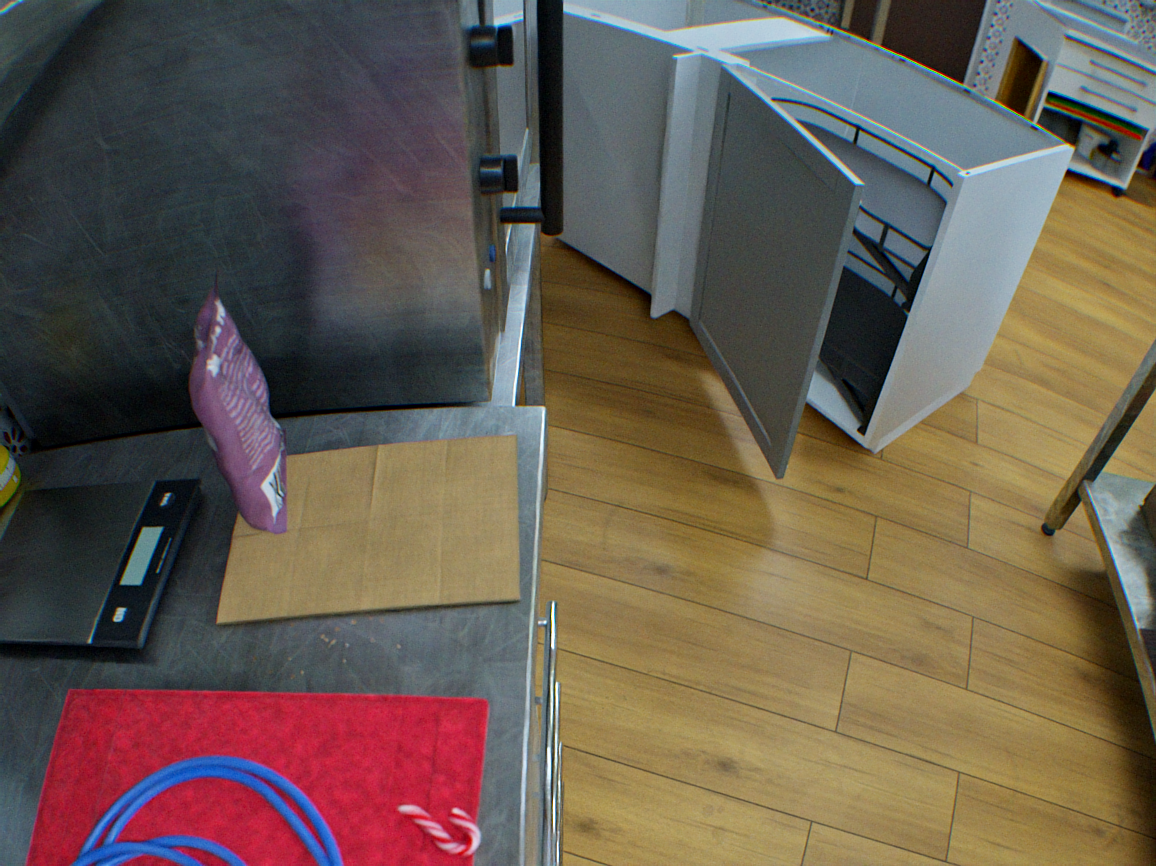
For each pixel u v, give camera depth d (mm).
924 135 1500
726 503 1758
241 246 562
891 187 1487
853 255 1849
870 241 1383
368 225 560
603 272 2100
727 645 1615
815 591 1673
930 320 1441
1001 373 2008
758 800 1491
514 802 548
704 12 1628
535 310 1260
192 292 599
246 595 605
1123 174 2588
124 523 620
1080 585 1716
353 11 379
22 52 211
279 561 618
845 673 1598
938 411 1918
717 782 1503
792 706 1567
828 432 1861
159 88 405
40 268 534
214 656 588
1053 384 2011
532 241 928
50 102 384
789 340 1439
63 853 518
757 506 1758
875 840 1464
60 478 666
